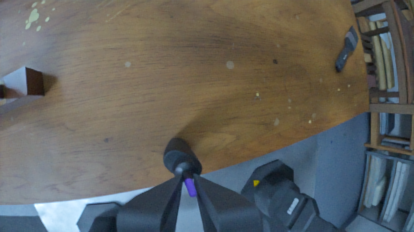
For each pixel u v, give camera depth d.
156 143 0.222
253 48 0.264
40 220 0.628
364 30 1.473
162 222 0.058
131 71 0.204
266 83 0.276
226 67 0.250
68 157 0.176
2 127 0.125
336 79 0.350
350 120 1.620
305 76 0.309
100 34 0.183
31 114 0.150
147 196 0.073
